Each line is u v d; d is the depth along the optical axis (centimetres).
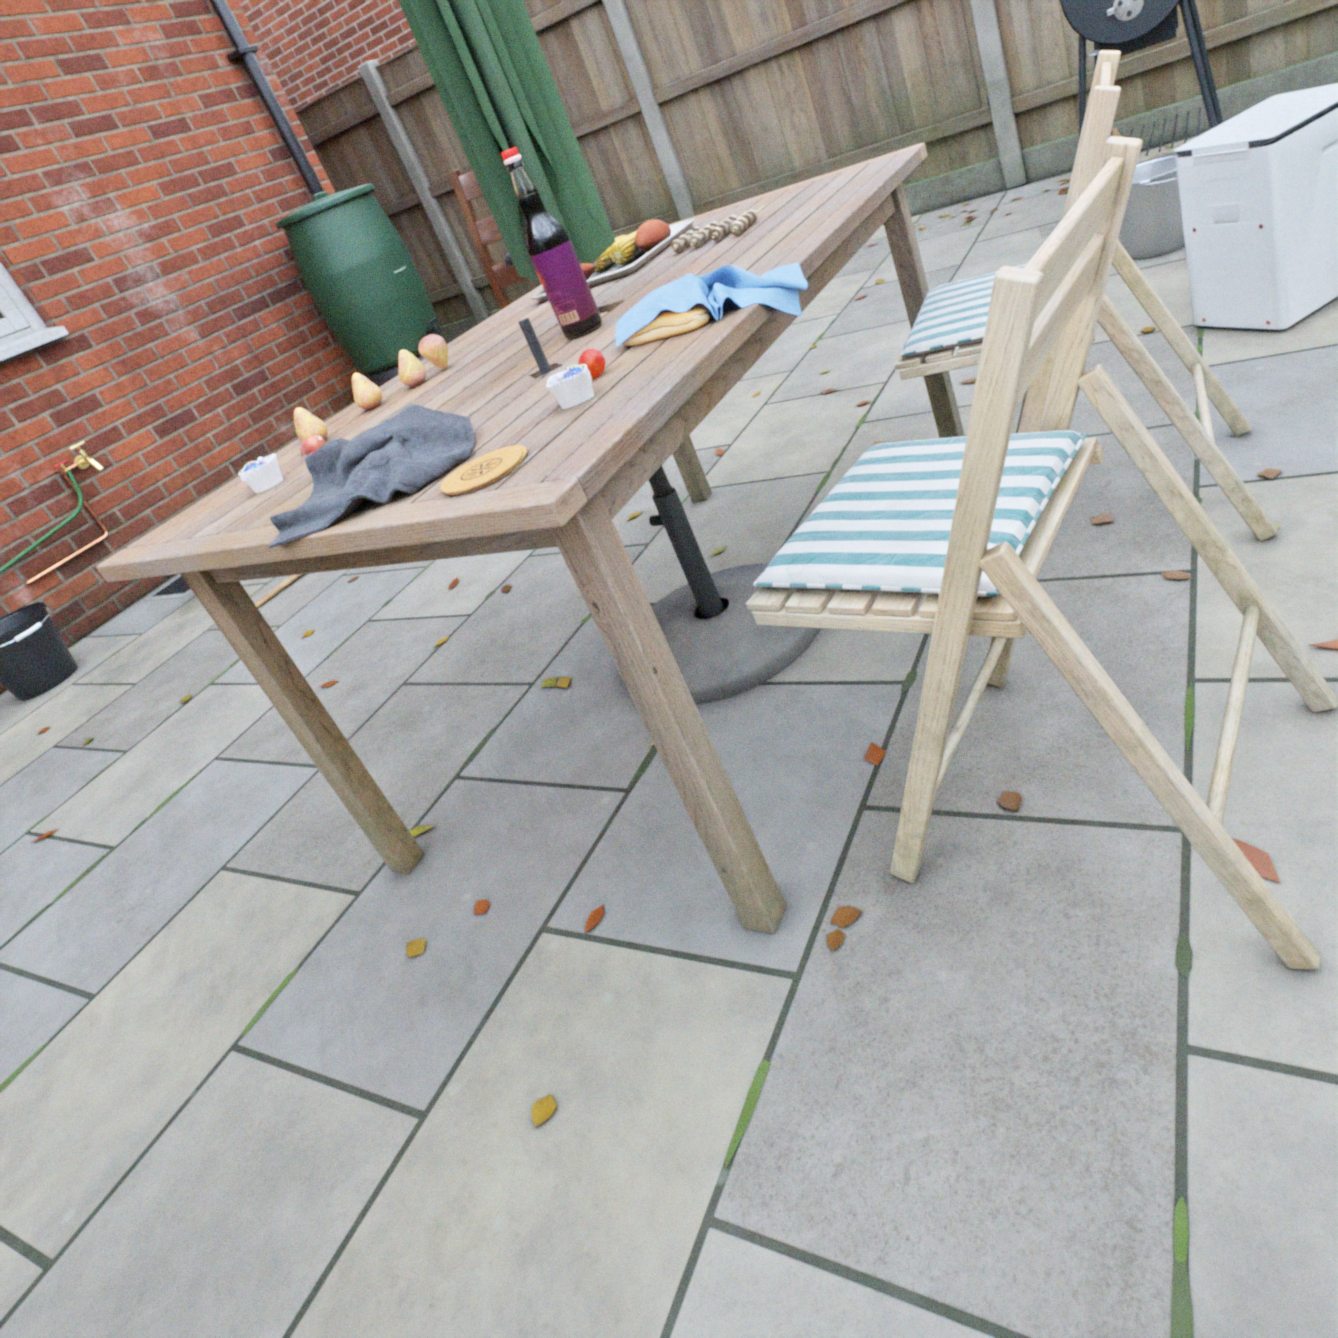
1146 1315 80.3
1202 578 159.9
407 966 148.1
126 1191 130.4
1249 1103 90.7
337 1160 121.9
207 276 434.6
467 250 642.3
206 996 159.4
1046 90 443.4
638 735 180.1
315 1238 113.7
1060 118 450.5
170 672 305.5
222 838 202.7
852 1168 98.2
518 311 202.4
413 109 597.5
